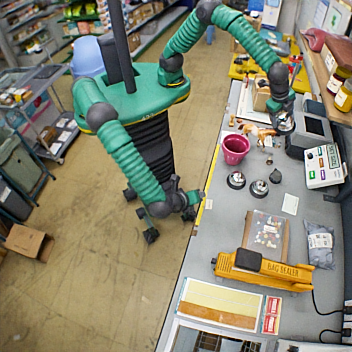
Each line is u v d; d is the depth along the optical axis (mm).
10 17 3025
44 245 1734
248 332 689
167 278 1599
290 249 870
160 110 899
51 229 1832
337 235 889
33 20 3656
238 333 688
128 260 1683
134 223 1874
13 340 1230
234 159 1076
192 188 2070
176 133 2500
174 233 1817
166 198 628
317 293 750
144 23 3895
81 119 838
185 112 2718
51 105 2461
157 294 1527
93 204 1987
